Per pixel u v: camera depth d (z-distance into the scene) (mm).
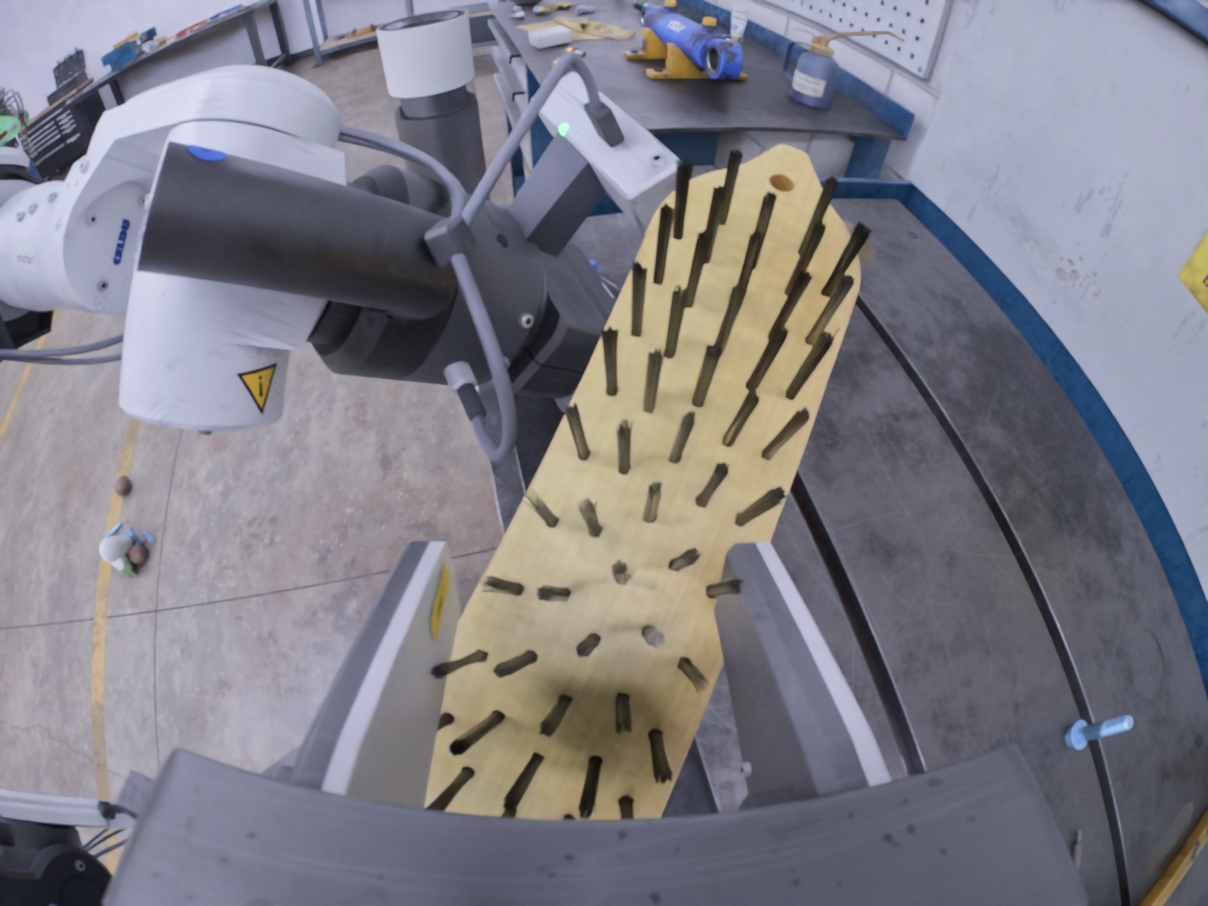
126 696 941
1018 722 294
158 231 84
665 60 886
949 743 294
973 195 615
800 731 57
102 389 1552
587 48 930
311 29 3562
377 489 1347
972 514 402
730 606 94
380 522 1293
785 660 69
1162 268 340
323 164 139
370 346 173
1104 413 482
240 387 139
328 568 1215
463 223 142
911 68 673
